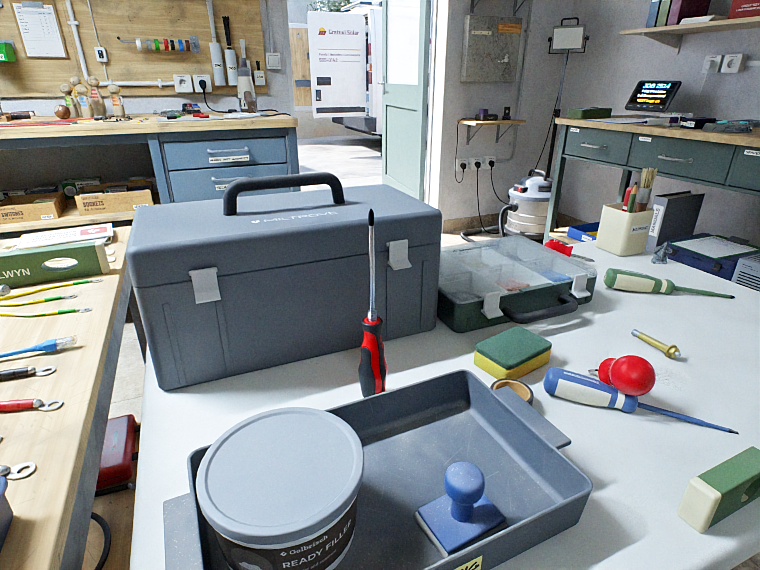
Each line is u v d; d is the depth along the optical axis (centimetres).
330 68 627.7
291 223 55.0
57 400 43.7
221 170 202.0
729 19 200.1
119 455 93.2
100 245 70.7
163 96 237.5
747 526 38.3
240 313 54.3
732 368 59.0
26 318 59.1
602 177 313.4
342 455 35.4
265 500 31.6
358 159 645.4
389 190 71.0
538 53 315.3
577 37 289.8
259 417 39.1
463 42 289.3
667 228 232.2
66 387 45.9
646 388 48.4
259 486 32.7
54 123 173.5
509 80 307.4
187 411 51.5
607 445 46.7
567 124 246.5
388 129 402.0
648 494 41.2
